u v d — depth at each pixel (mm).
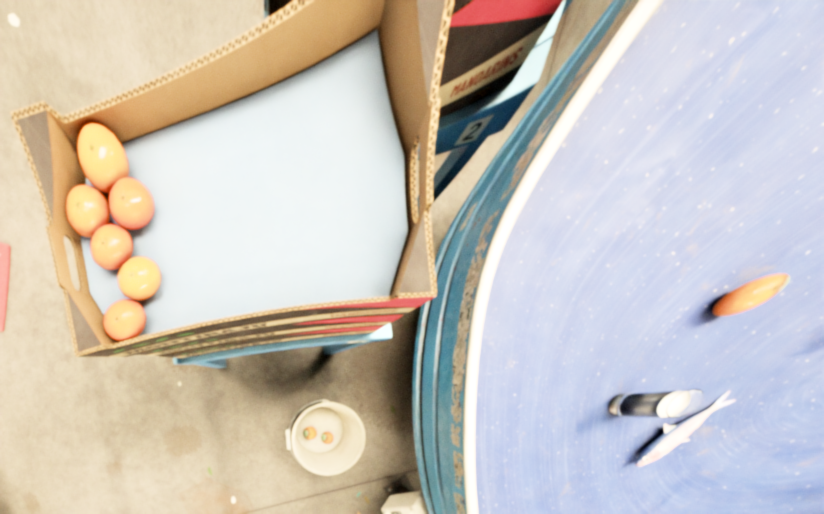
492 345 749
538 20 550
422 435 1001
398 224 388
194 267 446
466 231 705
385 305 434
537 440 834
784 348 742
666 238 658
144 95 343
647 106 594
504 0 514
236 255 434
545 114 583
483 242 608
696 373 756
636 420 801
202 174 392
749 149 623
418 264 362
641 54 576
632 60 577
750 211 652
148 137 383
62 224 405
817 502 887
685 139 611
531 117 647
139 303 475
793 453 834
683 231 655
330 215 396
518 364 762
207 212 412
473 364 663
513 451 848
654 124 602
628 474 860
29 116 352
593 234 651
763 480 863
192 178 395
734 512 901
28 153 364
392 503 1300
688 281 686
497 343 746
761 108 608
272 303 456
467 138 681
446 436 831
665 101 594
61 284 414
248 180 389
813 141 627
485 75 590
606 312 705
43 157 363
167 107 356
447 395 789
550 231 648
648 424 804
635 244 659
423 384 918
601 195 629
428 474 1015
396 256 406
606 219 643
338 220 397
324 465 1506
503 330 733
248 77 341
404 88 323
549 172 614
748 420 801
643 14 486
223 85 344
